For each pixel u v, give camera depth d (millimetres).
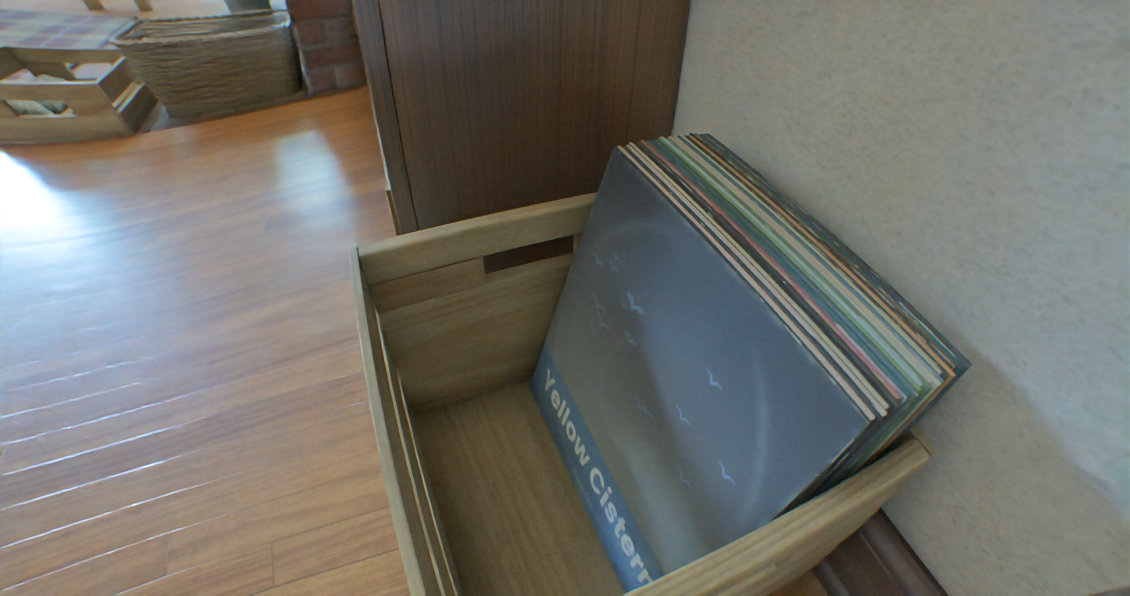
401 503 270
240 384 612
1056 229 236
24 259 768
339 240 836
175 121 1196
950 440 333
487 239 465
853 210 369
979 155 263
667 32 480
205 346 653
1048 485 271
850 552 441
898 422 283
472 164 498
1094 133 212
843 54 330
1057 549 274
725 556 259
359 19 359
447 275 473
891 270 351
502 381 615
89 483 499
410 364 530
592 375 494
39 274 743
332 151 1069
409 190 487
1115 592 187
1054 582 280
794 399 291
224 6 2234
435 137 461
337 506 512
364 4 353
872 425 254
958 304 304
